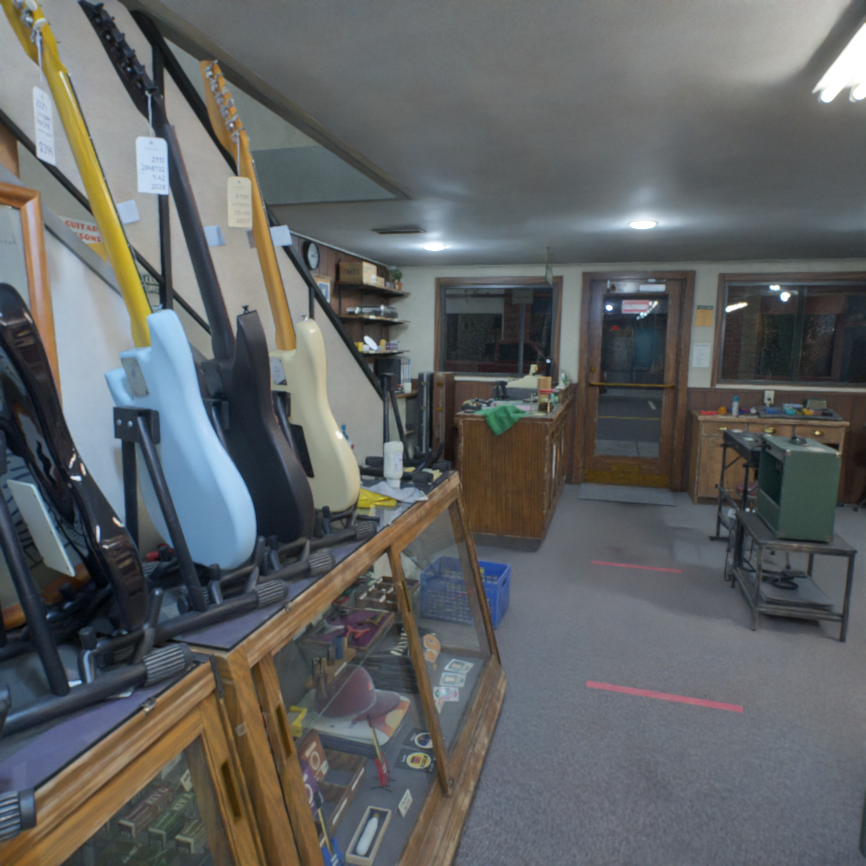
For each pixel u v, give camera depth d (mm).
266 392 1161
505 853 1765
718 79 1904
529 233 4581
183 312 3561
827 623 3278
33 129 1308
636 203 3569
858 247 4986
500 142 2528
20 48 1271
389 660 2191
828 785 2060
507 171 2949
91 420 1261
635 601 3524
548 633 3117
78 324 1218
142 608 803
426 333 6703
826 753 2223
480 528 4434
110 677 833
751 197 3387
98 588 804
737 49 1711
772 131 2352
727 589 3719
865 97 2023
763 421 5427
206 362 1199
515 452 4296
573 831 1849
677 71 1853
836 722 2409
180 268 1770
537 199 3507
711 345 5963
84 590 841
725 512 5459
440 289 6601
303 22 1601
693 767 2138
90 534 760
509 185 3208
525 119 2266
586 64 1815
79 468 775
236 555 1073
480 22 1587
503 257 5863
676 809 1942
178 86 1730
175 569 1228
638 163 2789
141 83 1022
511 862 1735
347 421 2954
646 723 2384
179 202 1107
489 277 6436
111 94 1501
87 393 1248
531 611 3371
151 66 1621
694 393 6058
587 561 4166
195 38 1691
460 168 2911
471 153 2679
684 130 2356
